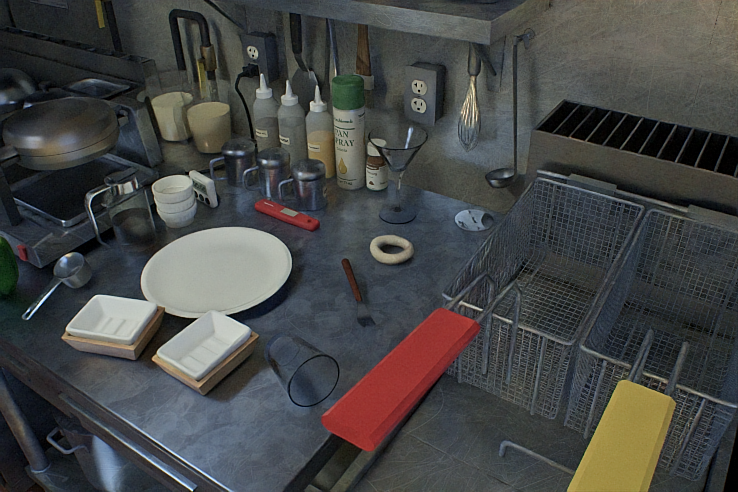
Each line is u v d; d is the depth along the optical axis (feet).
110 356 3.096
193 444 2.651
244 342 2.994
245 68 4.814
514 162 4.000
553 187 3.140
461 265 3.656
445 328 1.831
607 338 2.907
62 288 3.554
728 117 3.302
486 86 4.025
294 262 3.715
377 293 3.462
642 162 2.927
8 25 6.945
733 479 2.769
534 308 3.333
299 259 3.739
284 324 3.268
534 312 3.076
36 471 5.031
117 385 2.935
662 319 3.248
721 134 3.104
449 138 4.382
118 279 3.613
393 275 3.592
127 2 5.594
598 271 3.354
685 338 2.883
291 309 3.365
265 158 4.193
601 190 2.999
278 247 3.736
